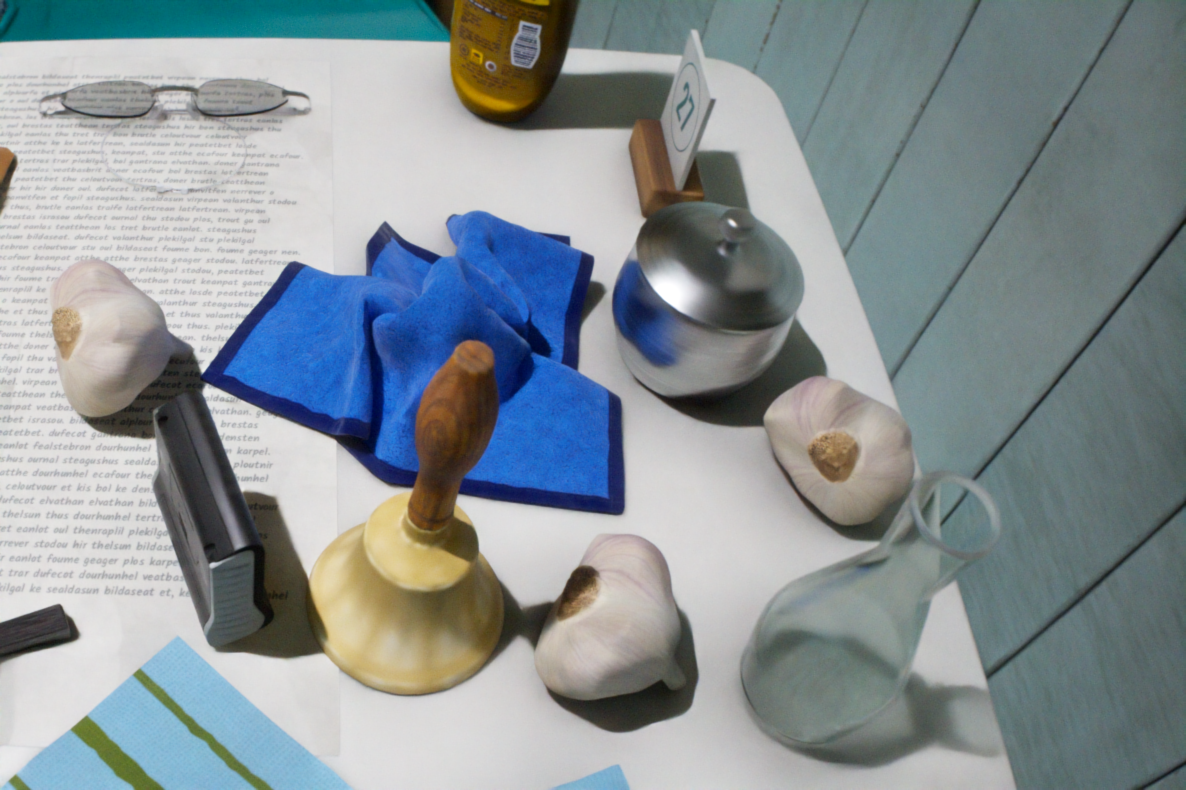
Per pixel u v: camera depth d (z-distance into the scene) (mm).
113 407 527
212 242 603
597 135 656
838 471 505
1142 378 465
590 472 538
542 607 507
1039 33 507
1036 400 545
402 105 661
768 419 522
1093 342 497
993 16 541
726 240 508
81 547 514
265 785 464
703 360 521
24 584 504
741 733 482
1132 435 475
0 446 538
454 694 487
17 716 475
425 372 526
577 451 540
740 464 548
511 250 569
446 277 510
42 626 485
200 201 617
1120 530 486
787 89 775
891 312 673
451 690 487
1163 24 423
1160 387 454
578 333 579
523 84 628
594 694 458
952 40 579
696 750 478
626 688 464
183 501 462
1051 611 539
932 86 606
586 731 480
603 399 549
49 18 1072
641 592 455
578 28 1207
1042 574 545
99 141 638
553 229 617
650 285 515
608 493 534
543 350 572
